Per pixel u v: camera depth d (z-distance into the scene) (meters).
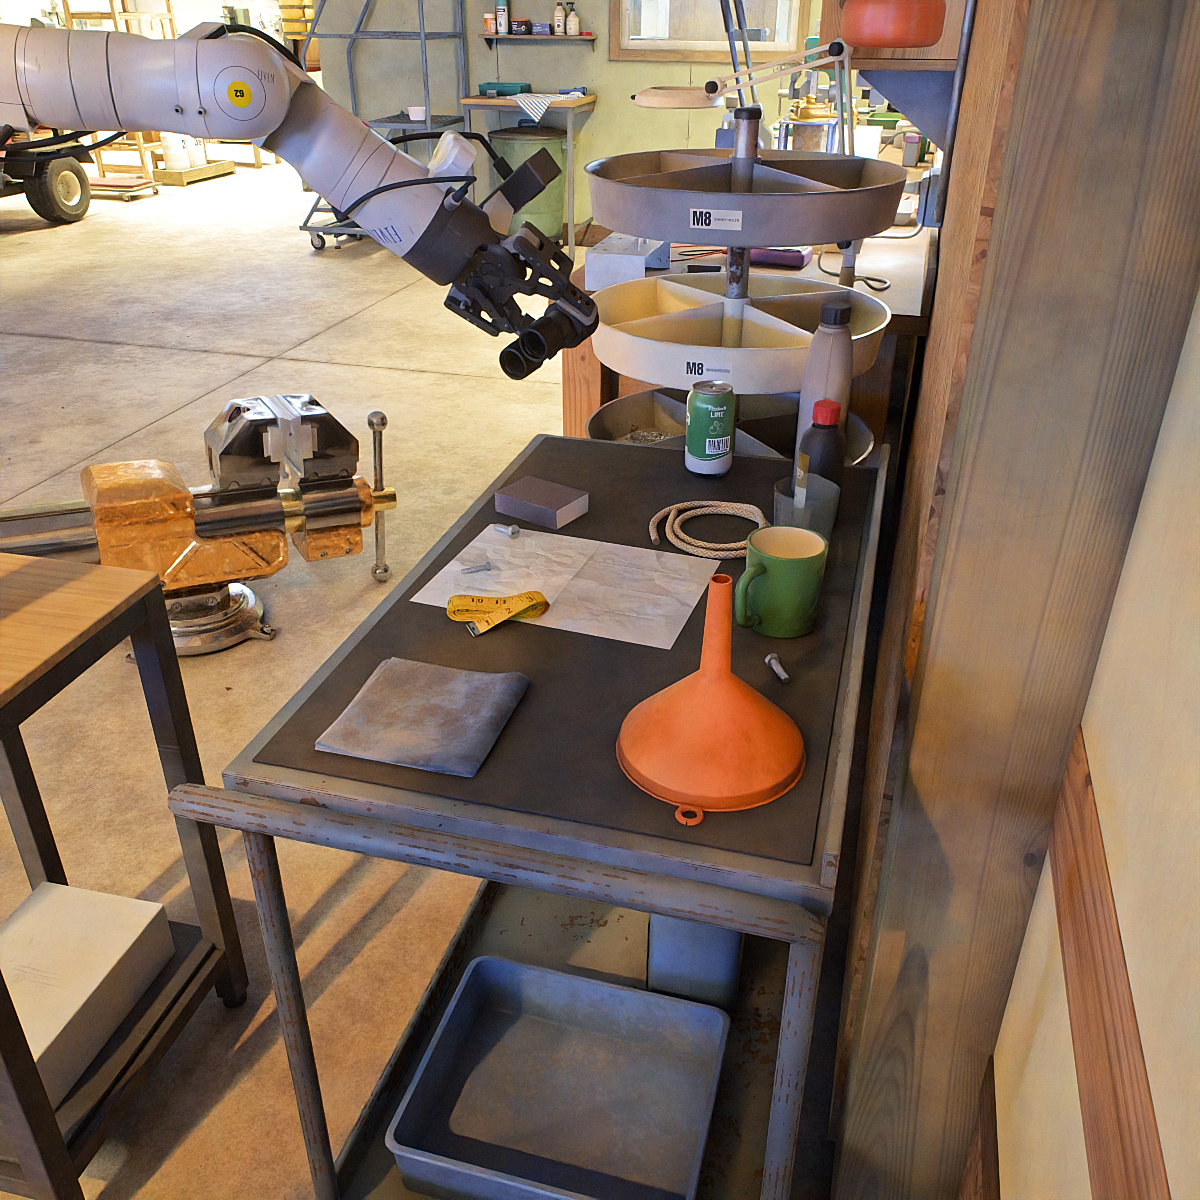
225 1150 1.553
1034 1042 1.006
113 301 5.818
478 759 0.926
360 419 4.219
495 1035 1.480
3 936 1.573
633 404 2.134
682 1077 1.423
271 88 0.823
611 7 6.412
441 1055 1.385
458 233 0.915
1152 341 0.825
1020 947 1.130
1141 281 0.808
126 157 10.863
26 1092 1.286
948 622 0.979
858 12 0.460
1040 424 0.876
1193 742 0.668
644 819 0.871
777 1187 0.992
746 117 1.692
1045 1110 0.927
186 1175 1.521
